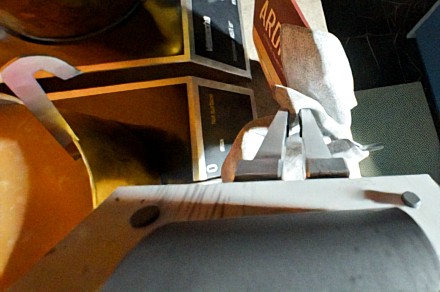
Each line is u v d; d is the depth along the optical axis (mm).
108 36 284
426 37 1506
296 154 154
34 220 175
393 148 1482
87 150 175
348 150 156
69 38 272
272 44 217
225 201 56
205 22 338
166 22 302
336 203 59
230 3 404
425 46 1534
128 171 206
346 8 1692
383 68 1624
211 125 300
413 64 1681
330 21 1637
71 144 172
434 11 1386
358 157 160
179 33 302
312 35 148
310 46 150
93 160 175
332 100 173
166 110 275
